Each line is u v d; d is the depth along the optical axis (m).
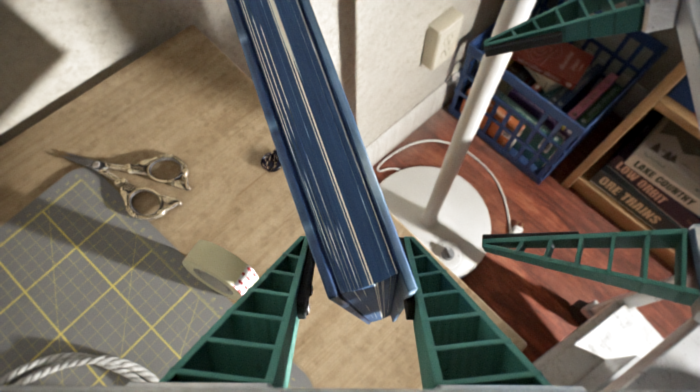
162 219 0.392
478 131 1.261
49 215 0.392
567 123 0.989
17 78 0.406
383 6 0.748
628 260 1.132
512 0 0.493
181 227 0.389
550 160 1.113
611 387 0.473
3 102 0.412
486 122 1.208
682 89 0.817
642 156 0.983
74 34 0.415
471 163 1.243
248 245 0.382
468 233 1.137
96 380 0.339
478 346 0.087
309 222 0.097
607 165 1.085
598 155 1.043
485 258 1.137
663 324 1.070
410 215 1.146
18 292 0.366
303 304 0.106
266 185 0.404
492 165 1.240
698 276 0.129
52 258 0.377
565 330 1.067
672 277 0.751
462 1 0.949
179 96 0.443
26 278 0.370
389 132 1.163
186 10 0.483
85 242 0.382
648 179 1.003
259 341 0.099
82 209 0.394
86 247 0.380
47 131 0.428
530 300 1.095
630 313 0.866
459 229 1.136
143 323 0.355
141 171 0.405
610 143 0.994
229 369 0.091
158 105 0.439
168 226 0.389
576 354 0.838
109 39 0.443
